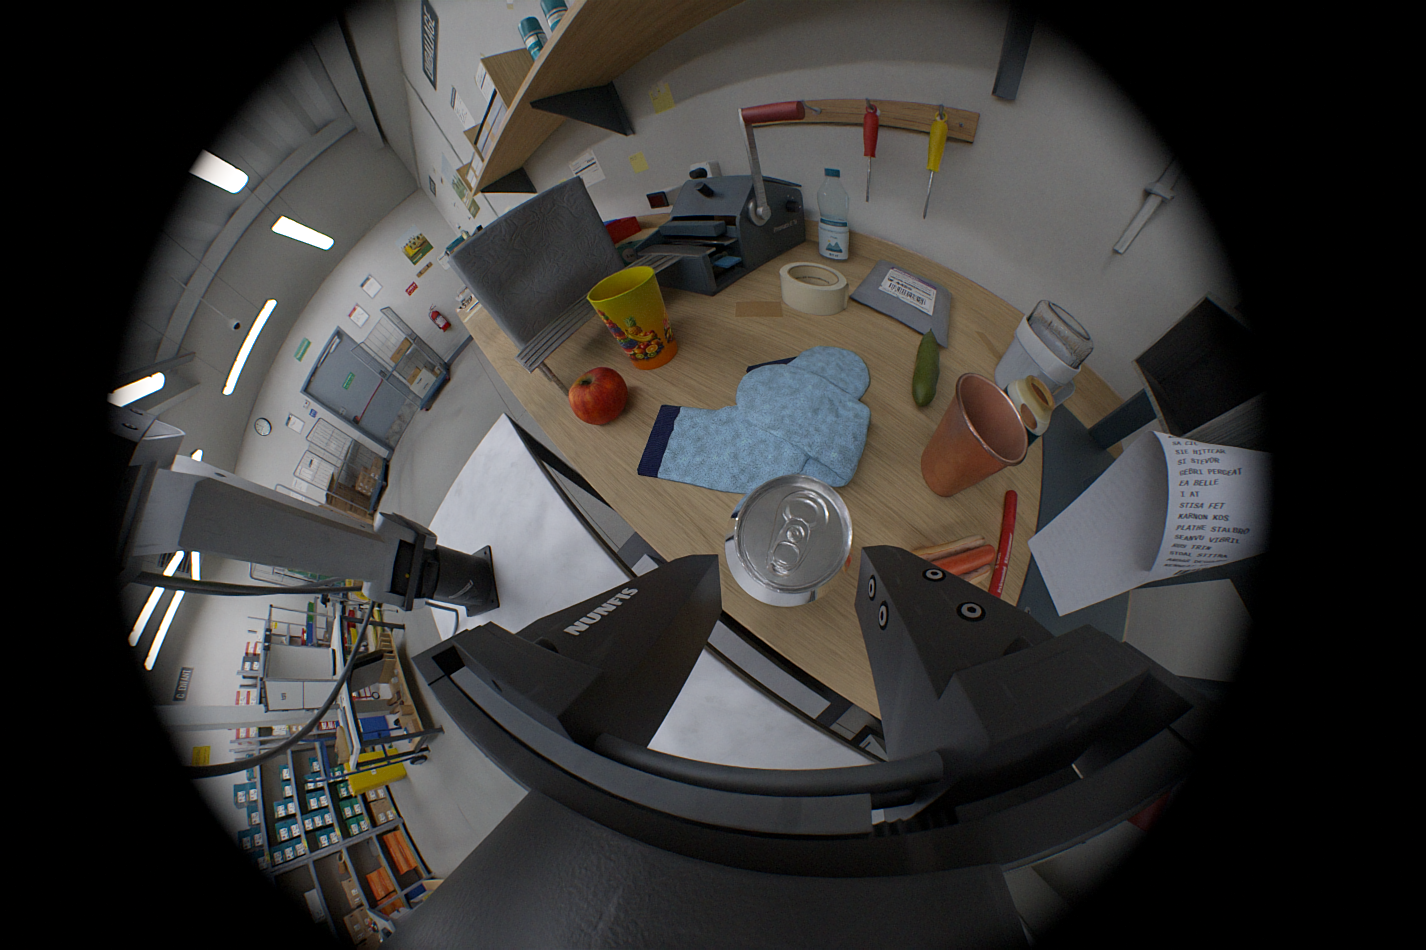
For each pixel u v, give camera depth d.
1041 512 0.134
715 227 0.323
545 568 0.281
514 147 0.320
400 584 0.159
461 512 0.360
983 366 0.232
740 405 0.283
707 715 0.184
